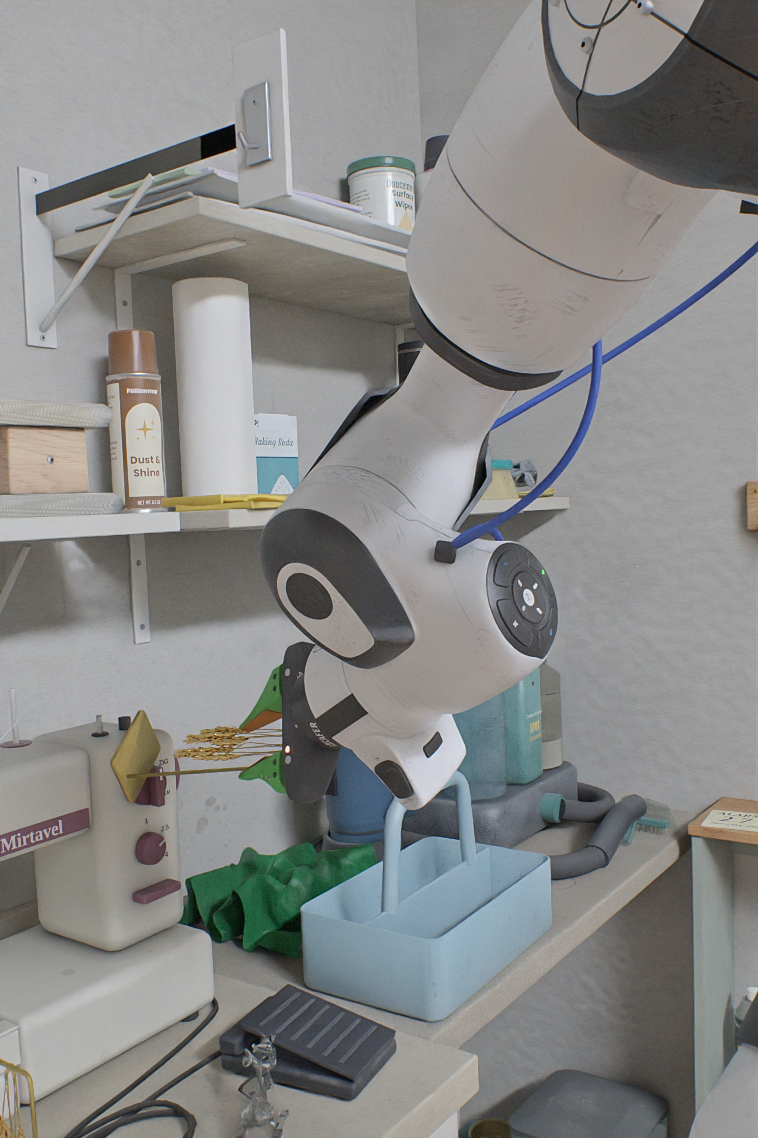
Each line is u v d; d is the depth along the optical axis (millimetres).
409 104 1783
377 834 1380
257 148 938
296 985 1076
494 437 1772
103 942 924
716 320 1537
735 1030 1507
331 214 1252
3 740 1133
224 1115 809
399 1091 833
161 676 1322
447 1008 987
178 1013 939
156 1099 835
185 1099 833
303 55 1550
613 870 1371
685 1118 1656
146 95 1298
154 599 1312
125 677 1274
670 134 278
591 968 1737
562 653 1727
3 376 1133
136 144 1286
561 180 395
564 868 1333
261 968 1120
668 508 1602
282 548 601
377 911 1187
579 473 1685
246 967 1124
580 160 388
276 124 928
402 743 686
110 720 1255
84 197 1111
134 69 1282
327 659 684
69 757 899
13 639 1144
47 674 1181
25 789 858
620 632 1664
